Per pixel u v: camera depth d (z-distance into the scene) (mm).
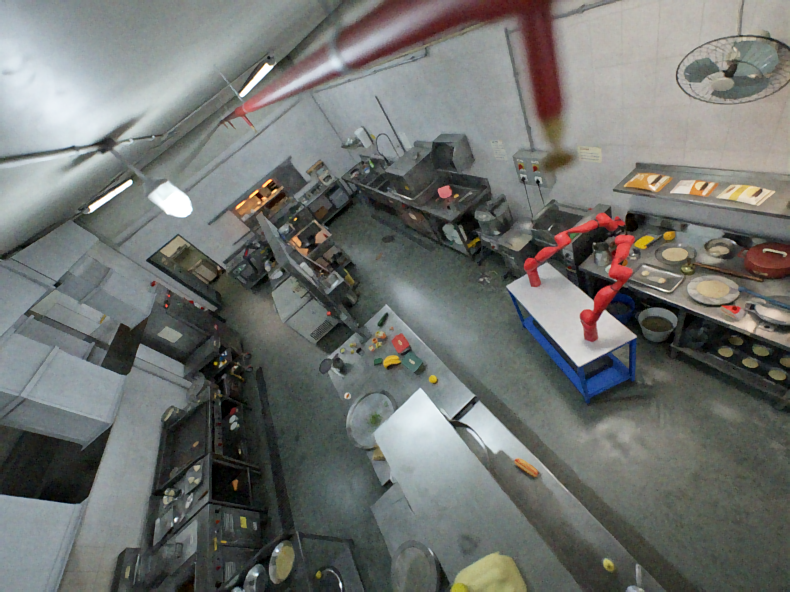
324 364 3056
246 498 3659
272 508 3693
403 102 4360
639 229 2665
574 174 2930
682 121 1963
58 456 2251
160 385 4854
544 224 3067
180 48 857
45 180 1144
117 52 596
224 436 4617
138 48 650
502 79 2792
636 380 2699
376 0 3318
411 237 5939
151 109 1357
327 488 3503
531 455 2014
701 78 1537
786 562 1786
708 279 2116
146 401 4417
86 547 2743
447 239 5127
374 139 6187
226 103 6534
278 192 7458
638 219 2692
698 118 1888
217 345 5423
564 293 2695
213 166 6897
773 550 1832
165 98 1357
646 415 2516
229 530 3083
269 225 5575
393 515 2198
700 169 2065
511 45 2491
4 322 2057
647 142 2216
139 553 2914
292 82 626
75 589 2500
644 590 1370
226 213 7419
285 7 1425
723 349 2354
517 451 2068
